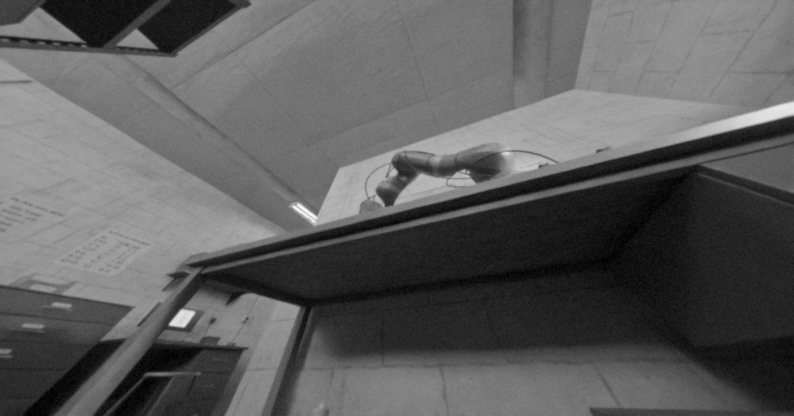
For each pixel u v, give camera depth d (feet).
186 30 2.752
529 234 1.911
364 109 7.403
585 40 5.919
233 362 6.683
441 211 1.597
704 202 1.165
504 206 1.402
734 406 1.496
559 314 2.289
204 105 7.221
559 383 1.888
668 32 4.208
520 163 4.772
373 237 1.699
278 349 3.222
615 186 1.262
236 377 8.177
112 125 7.764
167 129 7.896
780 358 1.581
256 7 5.297
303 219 12.698
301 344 3.146
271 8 5.321
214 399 5.937
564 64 6.412
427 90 6.944
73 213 6.181
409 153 3.211
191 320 7.133
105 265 6.330
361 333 2.941
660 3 4.144
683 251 1.391
